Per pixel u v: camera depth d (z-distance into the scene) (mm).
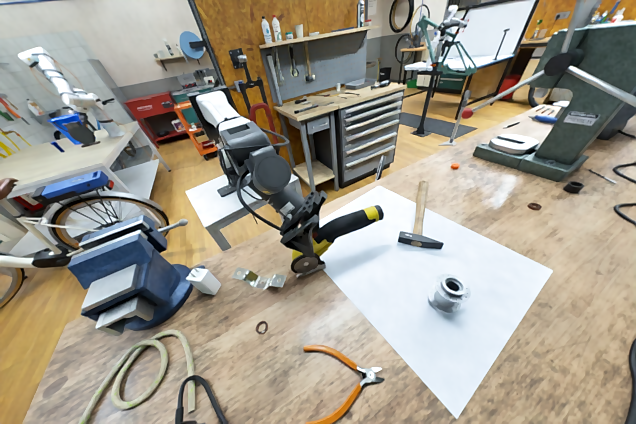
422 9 4763
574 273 409
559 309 365
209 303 468
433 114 3697
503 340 342
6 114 2857
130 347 417
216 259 567
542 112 1000
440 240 512
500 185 641
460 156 803
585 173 630
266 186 294
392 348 355
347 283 458
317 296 445
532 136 846
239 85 1521
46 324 1494
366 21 1844
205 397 338
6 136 2713
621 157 665
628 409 269
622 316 345
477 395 298
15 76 3352
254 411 317
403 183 718
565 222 504
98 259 391
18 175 1694
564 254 442
